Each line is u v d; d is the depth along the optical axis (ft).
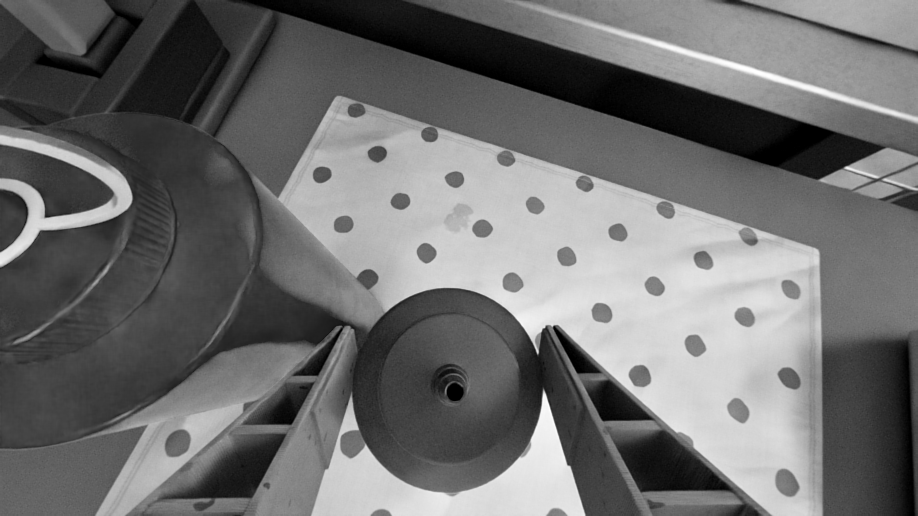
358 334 0.521
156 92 0.776
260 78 1.037
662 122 1.527
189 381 0.205
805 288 0.910
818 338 0.869
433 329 0.284
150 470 0.706
